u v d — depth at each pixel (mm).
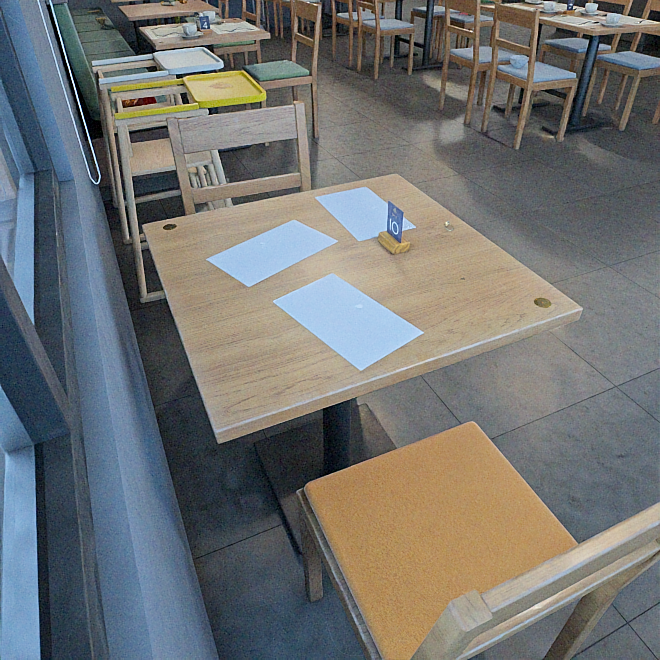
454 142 3763
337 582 890
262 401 797
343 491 994
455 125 4057
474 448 1069
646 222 2796
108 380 648
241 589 1308
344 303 990
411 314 961
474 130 3964
